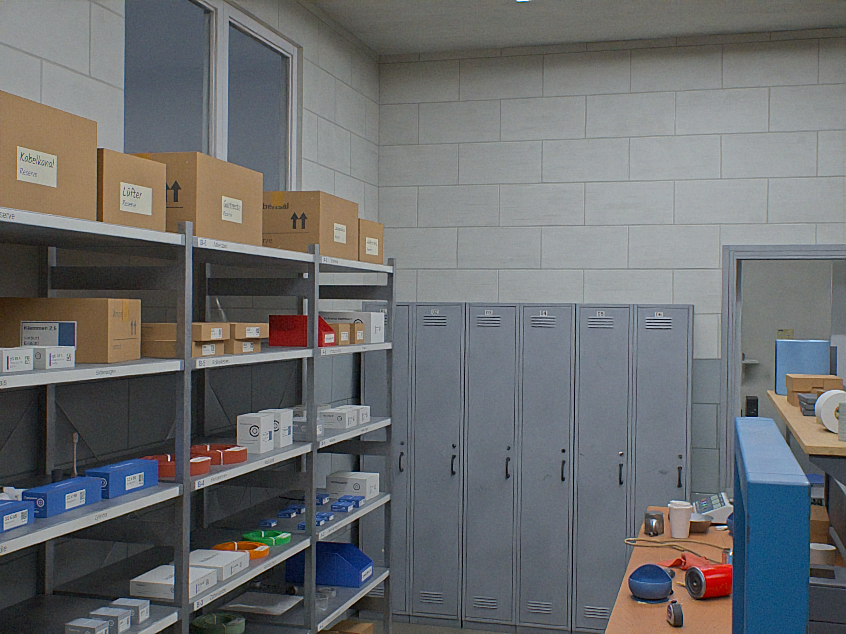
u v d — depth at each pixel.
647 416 5.360
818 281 9.481
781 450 1.872
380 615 5.782
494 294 6.044
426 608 5.696
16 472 3.027
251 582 4.495
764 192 5.625
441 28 5.623
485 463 5.600
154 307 3.766
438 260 6.136
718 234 5.692
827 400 2.855
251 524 4.130
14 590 3.025
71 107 3.261
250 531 4.048
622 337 5.393
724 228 5.684
